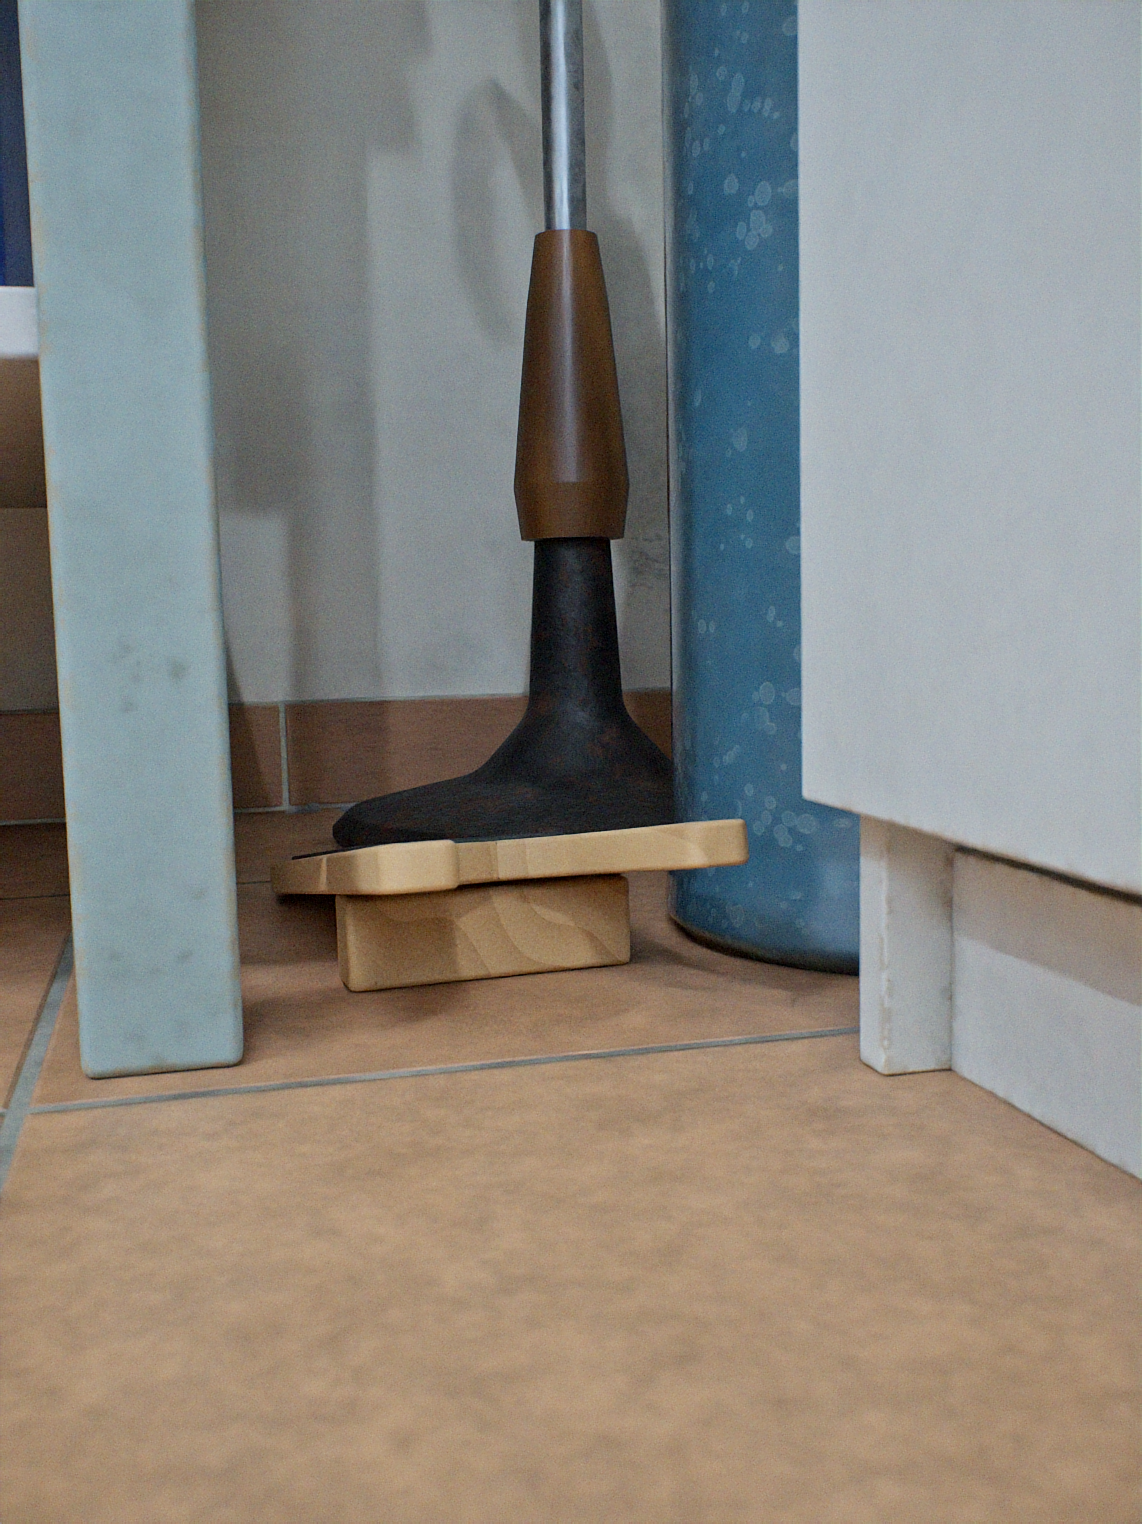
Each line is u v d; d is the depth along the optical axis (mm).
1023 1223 313
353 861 467
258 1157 360
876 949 411
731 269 525
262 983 532
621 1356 261
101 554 408
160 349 407
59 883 744
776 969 536
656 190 1034
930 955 411
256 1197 336
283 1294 287
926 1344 262
